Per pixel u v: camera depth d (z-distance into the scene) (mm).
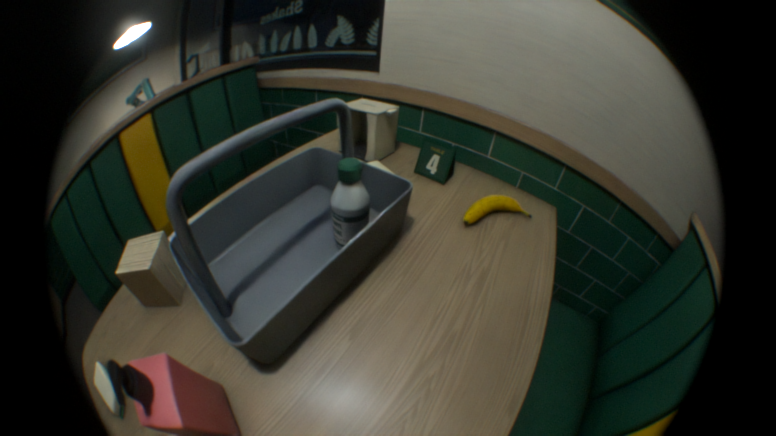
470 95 515
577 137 413
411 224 458
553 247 444
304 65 741
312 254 388
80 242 258
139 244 242
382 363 281
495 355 289
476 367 278
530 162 527
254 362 259
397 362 283
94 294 332
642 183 332
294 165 441
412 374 272
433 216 478
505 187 584
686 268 199
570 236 564
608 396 312
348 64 666
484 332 315
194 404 133
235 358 257
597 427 260
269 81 788
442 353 293
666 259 330
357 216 336
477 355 290
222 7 614
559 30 259
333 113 763
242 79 731
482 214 464
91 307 663
